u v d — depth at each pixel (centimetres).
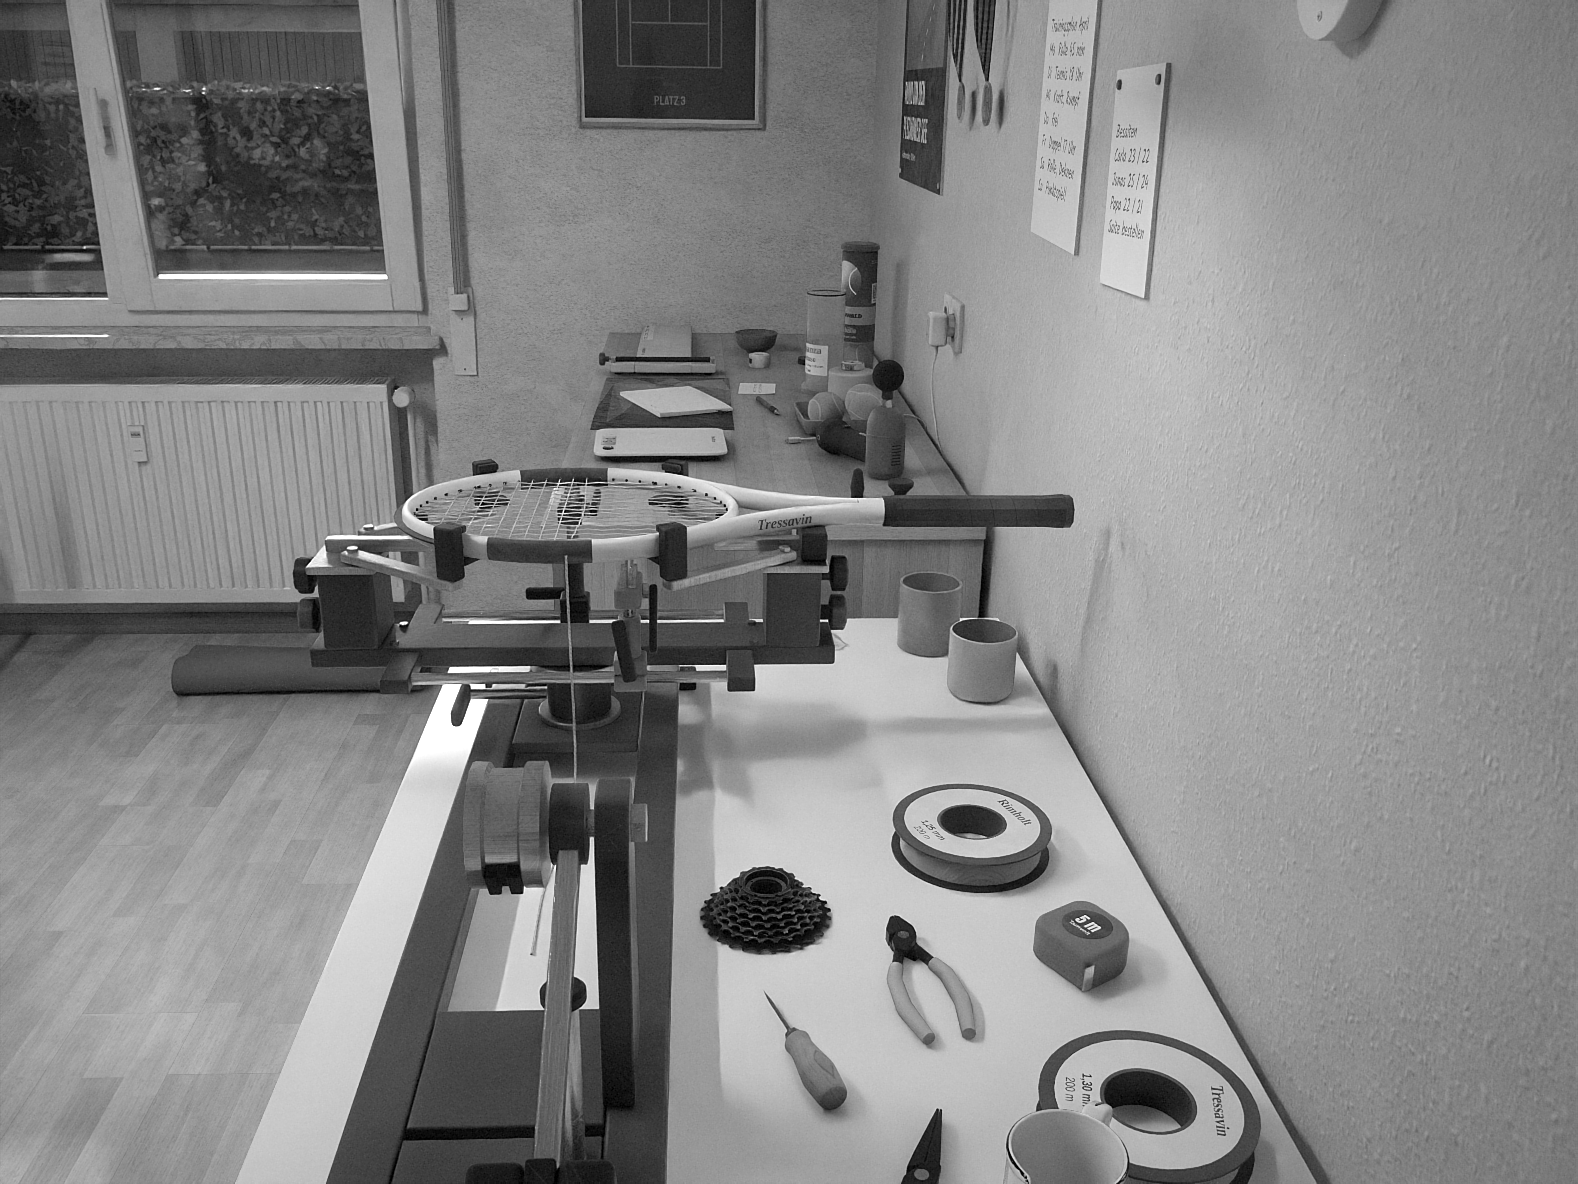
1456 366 74.9
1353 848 87.2
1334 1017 89.7
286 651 335.2
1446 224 75.7
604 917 84.5
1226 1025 104.0
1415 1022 79.4
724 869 123.8
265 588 355.8
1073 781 140.9
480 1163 67.3
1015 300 180.0
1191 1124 89.6
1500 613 70.9
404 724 320.0
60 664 348.6
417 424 354.2
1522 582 68.9
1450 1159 75.4
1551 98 66.0
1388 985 82.6
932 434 244.4
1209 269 111.5
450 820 122.9
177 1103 199.1
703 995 106.5
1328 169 90.0
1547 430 66.7
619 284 331.9
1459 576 74.8
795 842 128.5
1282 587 97.9
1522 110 68.4
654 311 334.8
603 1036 86.9
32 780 290.4
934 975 109.4
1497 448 71.1
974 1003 106.1
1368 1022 85.1
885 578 194.7
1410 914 80.0
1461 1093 74.4
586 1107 88.4
